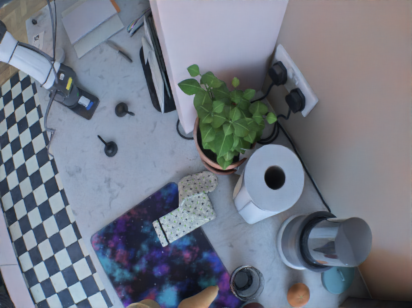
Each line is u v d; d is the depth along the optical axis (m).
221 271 0.697
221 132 0.464
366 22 0.331
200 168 0.772
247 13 0.456
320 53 0.477
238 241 0.720
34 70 0.626
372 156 0.459
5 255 1.367
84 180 0.764
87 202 0.748
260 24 0.509
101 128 0.805
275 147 0.515
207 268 0.700
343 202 0.641
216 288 0.668
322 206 0.740
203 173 0.760
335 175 0.628
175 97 0.624
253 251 0.713
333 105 0.516
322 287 0.680
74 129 0.805
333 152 0.594
